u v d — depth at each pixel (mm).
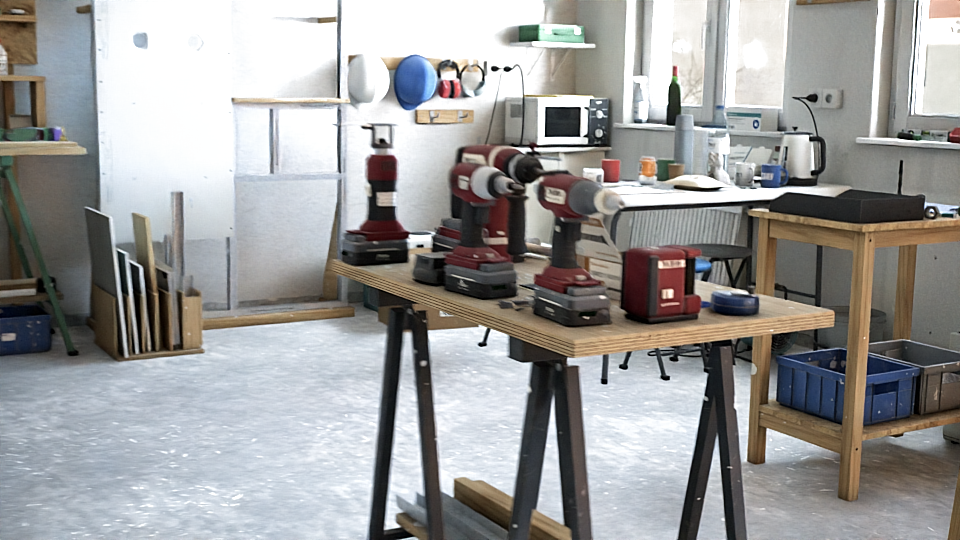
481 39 6404
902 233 3317
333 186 6089
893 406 3470
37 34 5276
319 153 6026
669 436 3944
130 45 5184
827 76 5134
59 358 4897
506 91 6528
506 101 6475
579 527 1879
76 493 3311
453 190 2069
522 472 1956
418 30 6209
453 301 2002
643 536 3063
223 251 5843
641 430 4007
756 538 3062
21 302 4872
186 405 4223
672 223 5962
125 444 3761
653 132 6175
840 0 5017
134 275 4983
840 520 3200
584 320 1793
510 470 3570
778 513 3245
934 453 3806
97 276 5085
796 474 3576
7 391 4371
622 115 6391
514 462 3646
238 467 3556
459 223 2278
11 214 5295
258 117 5839
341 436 3884
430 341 5335
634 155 6323
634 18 6328
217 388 4462
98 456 3638
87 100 5422
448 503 2614
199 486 3384
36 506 3206
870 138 4918
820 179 5205
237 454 3679
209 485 3394
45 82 5320
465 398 4378
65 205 5437
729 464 2040
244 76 5775
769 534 3091
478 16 6376
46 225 5407
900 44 4893
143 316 4900
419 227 6372
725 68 5809
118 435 3855
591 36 6588
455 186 2059
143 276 5082
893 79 4959
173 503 3245
